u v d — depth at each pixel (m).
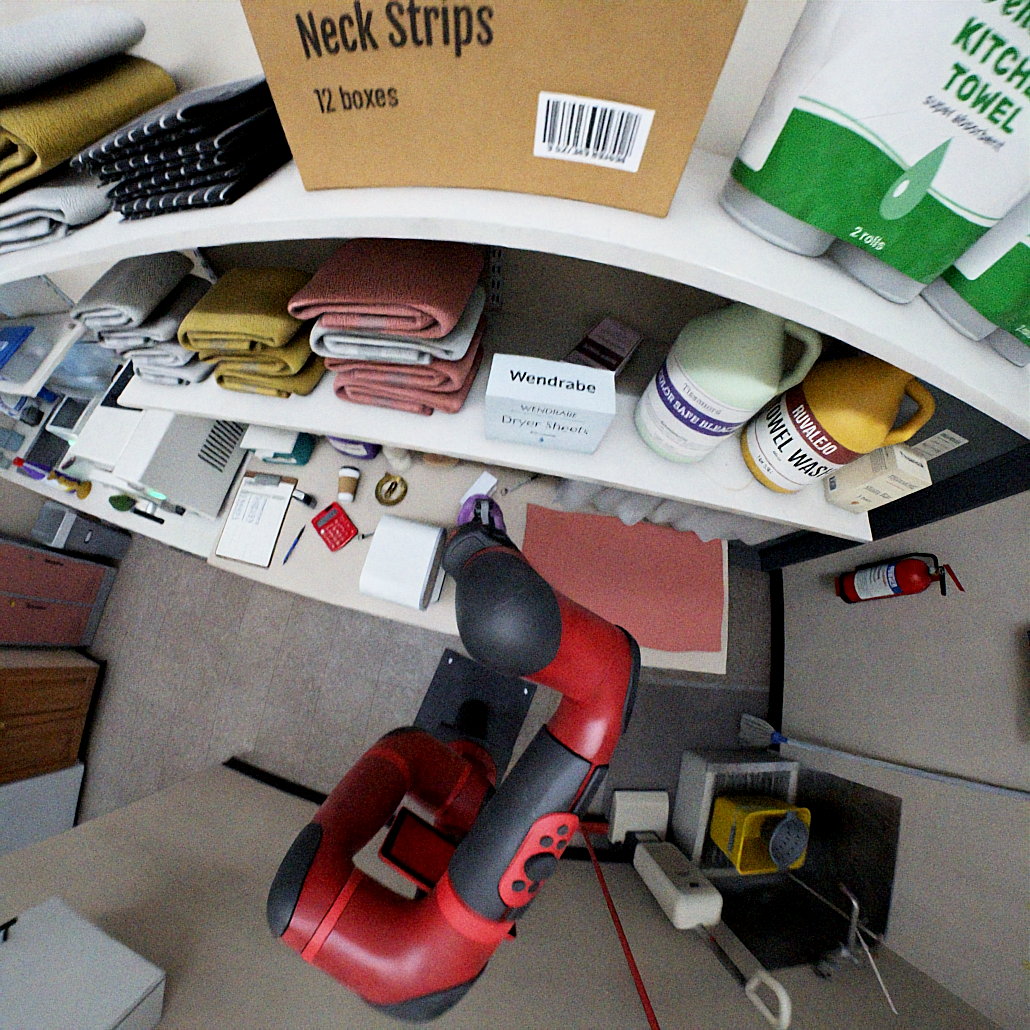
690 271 0.192
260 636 1.671
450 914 0.219
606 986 0.582
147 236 0.206
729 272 0.184
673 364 0.404
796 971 0.536
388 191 0.210
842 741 1.081
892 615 1.032
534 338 0.605
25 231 0.214
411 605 0.711
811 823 1.051
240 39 0.232
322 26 0.112
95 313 0.377
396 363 0.448
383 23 0.113
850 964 0.504
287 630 1.693
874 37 0.077
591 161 0.179
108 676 1.491
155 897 0.527
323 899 0.222
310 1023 0.378
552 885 1.051
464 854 0.252
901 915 0.541
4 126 0.120
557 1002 0.532
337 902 0.224
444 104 0.156
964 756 0.601
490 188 0.208
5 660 0.951
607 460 0.514
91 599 1.543
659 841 1.197
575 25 0.109
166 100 0.233
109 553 1.658
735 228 0.214
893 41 0.073
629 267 0.202
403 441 0.516
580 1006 0.520
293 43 0.119
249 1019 0.342
